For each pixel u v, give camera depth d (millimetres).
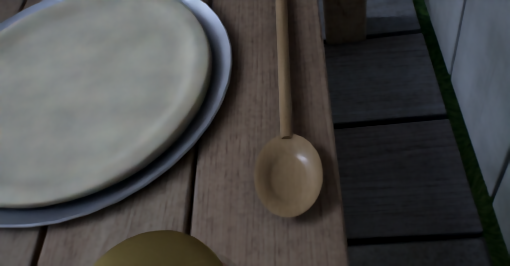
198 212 385
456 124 547
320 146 405
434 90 574
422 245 462
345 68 619
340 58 631
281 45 469
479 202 485
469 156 519
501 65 379
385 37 642
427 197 491
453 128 544
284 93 429
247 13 529
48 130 457
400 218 482
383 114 564
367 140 546
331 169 390
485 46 410
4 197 408
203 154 420
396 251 463
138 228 385
